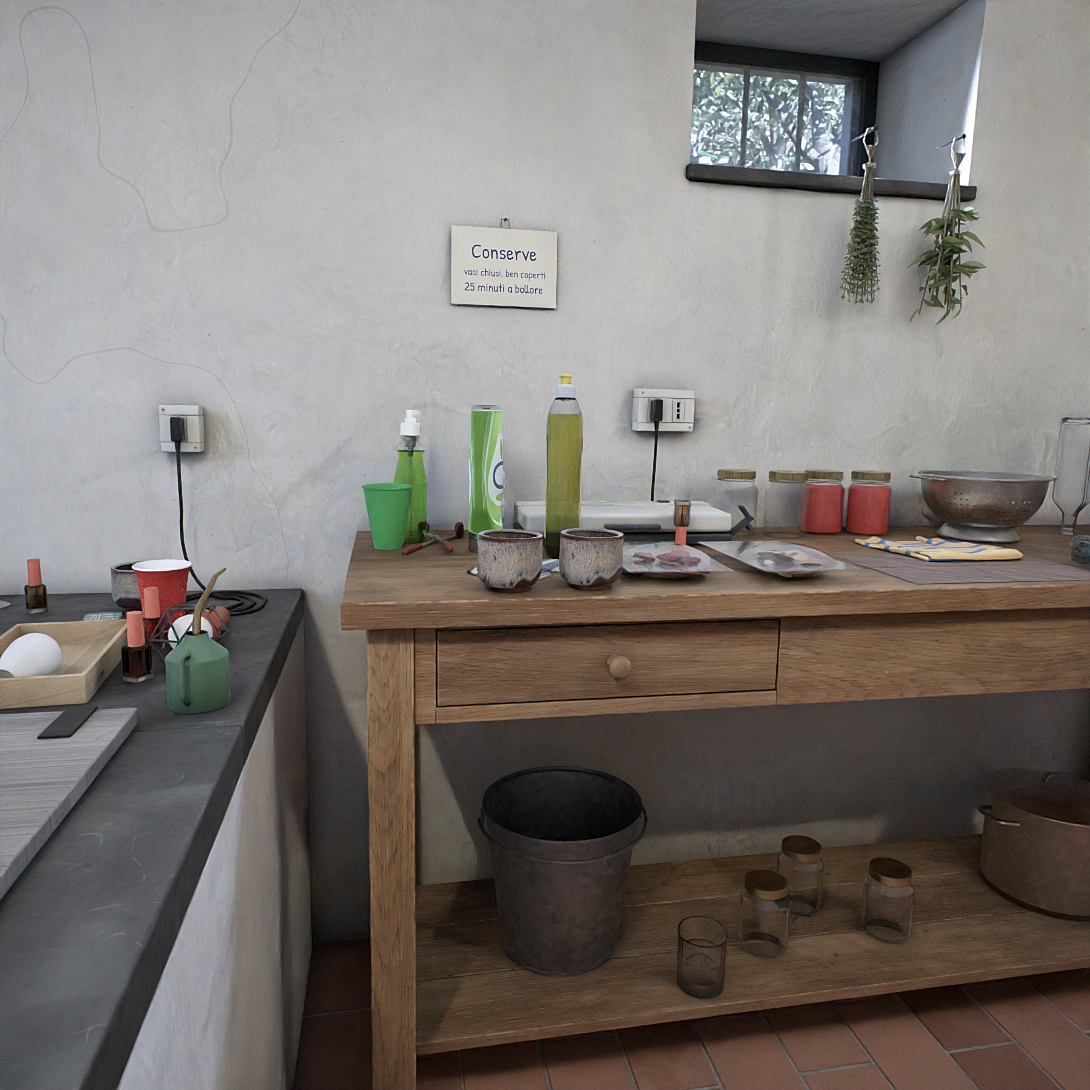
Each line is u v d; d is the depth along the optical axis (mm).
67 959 524
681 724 1789
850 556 1407
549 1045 1446
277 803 1182
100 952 531
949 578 1233
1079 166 1768
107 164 1412
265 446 1533
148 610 1164
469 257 1543
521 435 1624
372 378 1552
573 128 1553
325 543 1582
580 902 1334
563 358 1617
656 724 1777
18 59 1363
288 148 1463
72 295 1432
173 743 855
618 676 1094
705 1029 1491
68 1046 454
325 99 1463
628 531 1457
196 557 1541
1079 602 1219
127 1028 503
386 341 1547
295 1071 1380
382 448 1575
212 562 1548
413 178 1512
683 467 1698
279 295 1497
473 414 1331
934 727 1918
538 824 1557
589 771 1556
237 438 1521
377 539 1379
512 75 1517
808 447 1745
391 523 1369
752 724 1823
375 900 1107
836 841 1913
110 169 1414
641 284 1623
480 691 1097
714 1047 1450
